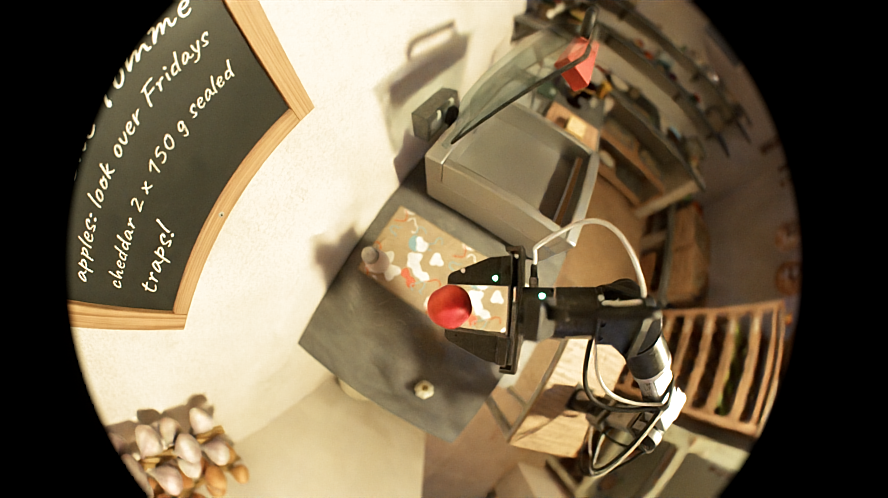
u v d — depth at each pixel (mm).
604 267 1477
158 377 107
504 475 1154
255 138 163
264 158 186
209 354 221
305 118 218
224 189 159
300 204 314
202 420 150
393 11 174
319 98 213
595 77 799
